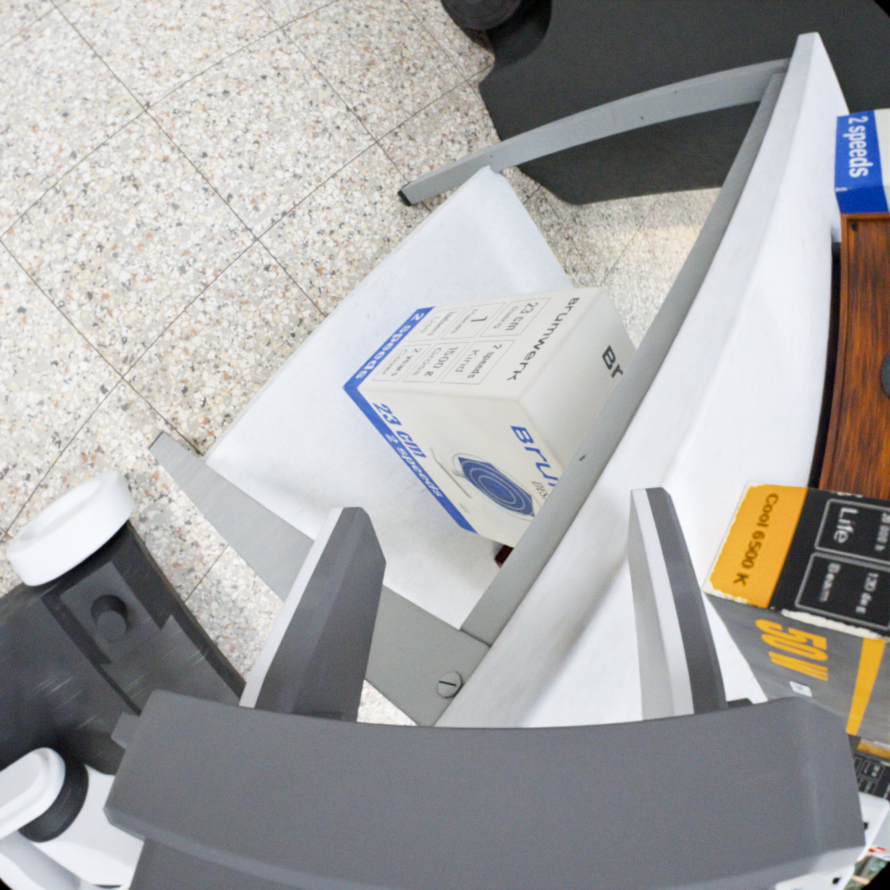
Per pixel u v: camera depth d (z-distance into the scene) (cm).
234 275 77.9
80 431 66.4
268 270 81.1
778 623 14.6
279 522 30.7
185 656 60.4
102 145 61.4
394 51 87.8
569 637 12.7
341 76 82.6
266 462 60.5
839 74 45.5
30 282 58.9
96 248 64.3
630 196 104.3
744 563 15.7
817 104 26.6
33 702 49.2
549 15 85.1
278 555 28.2
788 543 14.9
